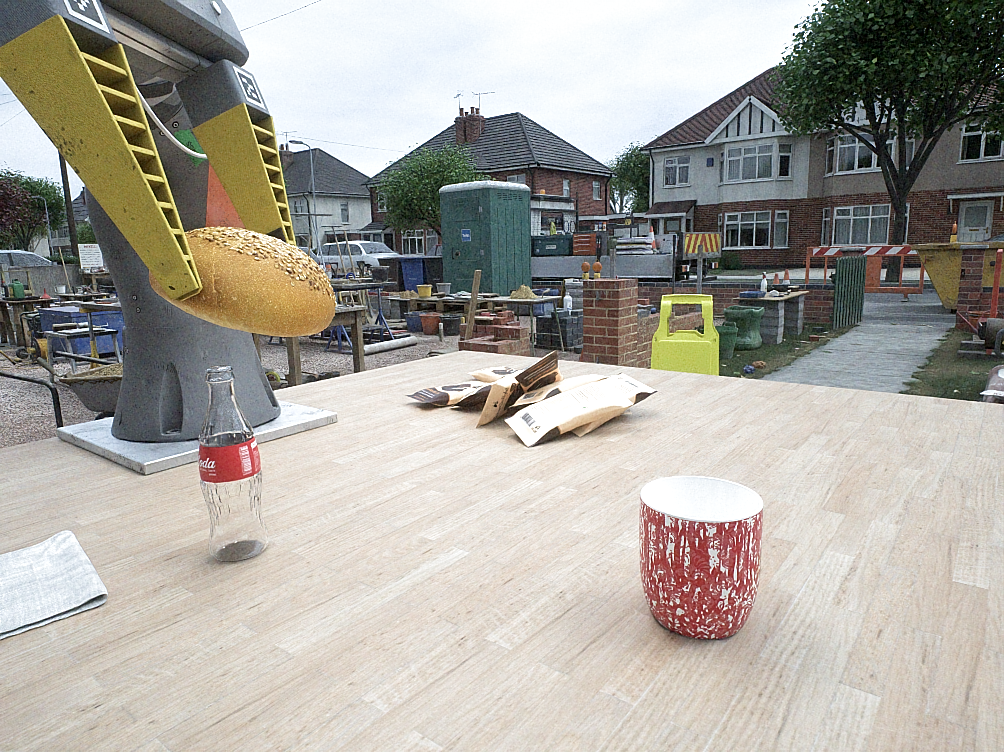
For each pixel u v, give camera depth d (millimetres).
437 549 595
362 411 1115
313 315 263
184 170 849
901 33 14871
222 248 248
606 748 354
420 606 501
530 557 574
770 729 365
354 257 24908
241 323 246
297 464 845
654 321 5885
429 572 553
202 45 299
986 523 616
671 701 389
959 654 425
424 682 413
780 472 766
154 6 260
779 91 17691
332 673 424
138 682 421
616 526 632
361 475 797
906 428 926
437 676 418
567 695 397
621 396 964
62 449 942
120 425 928
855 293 8278
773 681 404
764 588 512
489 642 453
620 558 568
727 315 6852
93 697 408
